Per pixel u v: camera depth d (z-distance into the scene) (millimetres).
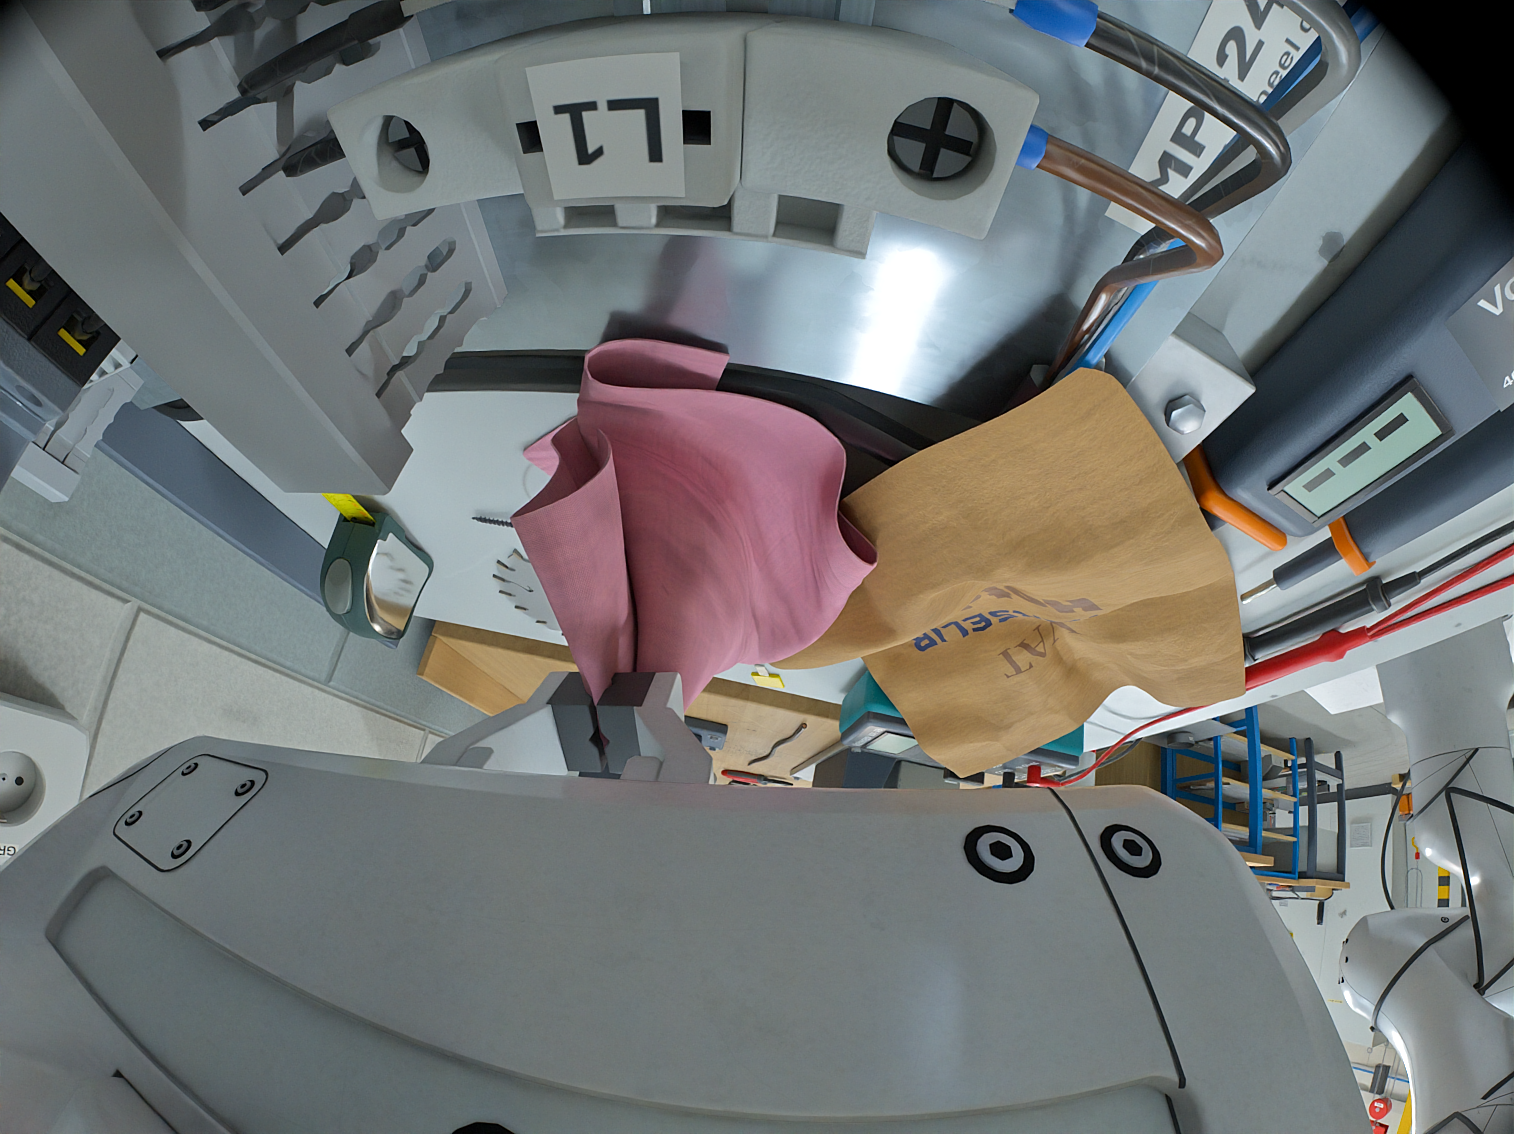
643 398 112
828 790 57
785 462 150
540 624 391
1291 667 128
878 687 298
